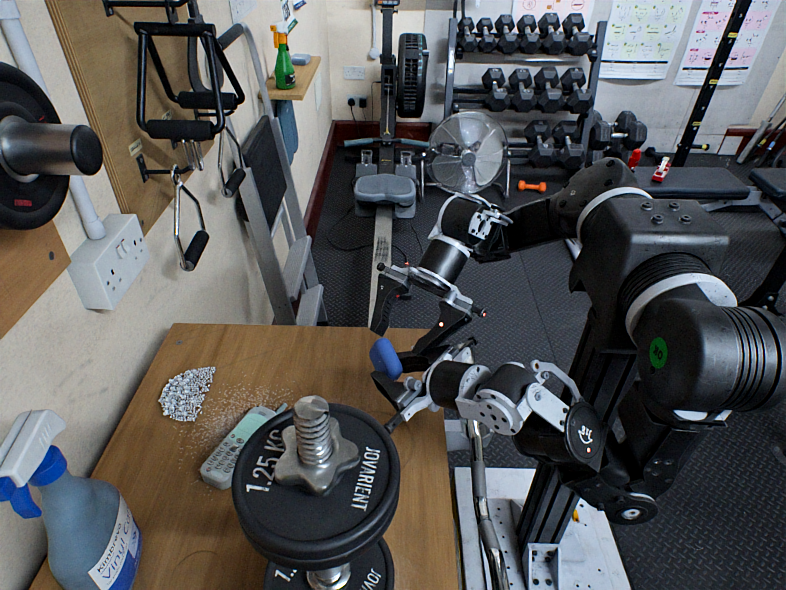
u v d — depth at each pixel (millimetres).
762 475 1736
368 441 419
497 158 3173
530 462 1748
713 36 3413
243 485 386
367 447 415
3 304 589
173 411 803
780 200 2761
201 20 973
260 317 1813
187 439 771
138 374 941
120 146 829
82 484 525
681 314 465
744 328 453
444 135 3005
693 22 3377
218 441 769
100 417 823
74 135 495
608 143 3461
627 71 3529
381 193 2514
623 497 579
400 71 3038
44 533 700
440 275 671
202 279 1246
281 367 891
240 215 1478
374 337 957
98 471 727
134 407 817
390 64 3079
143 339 957
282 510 371
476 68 3555
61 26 693
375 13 3352
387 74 3342
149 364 983
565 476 597
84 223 752
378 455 409
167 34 803
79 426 768
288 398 837
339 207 3137
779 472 1747
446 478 729
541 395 518
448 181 3252
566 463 566
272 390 850
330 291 2472
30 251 630
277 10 1975
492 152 3066
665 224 551
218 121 820
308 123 2737
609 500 585
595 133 3415
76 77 732
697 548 1535
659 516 1610
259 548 367
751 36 3420
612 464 557
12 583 645
